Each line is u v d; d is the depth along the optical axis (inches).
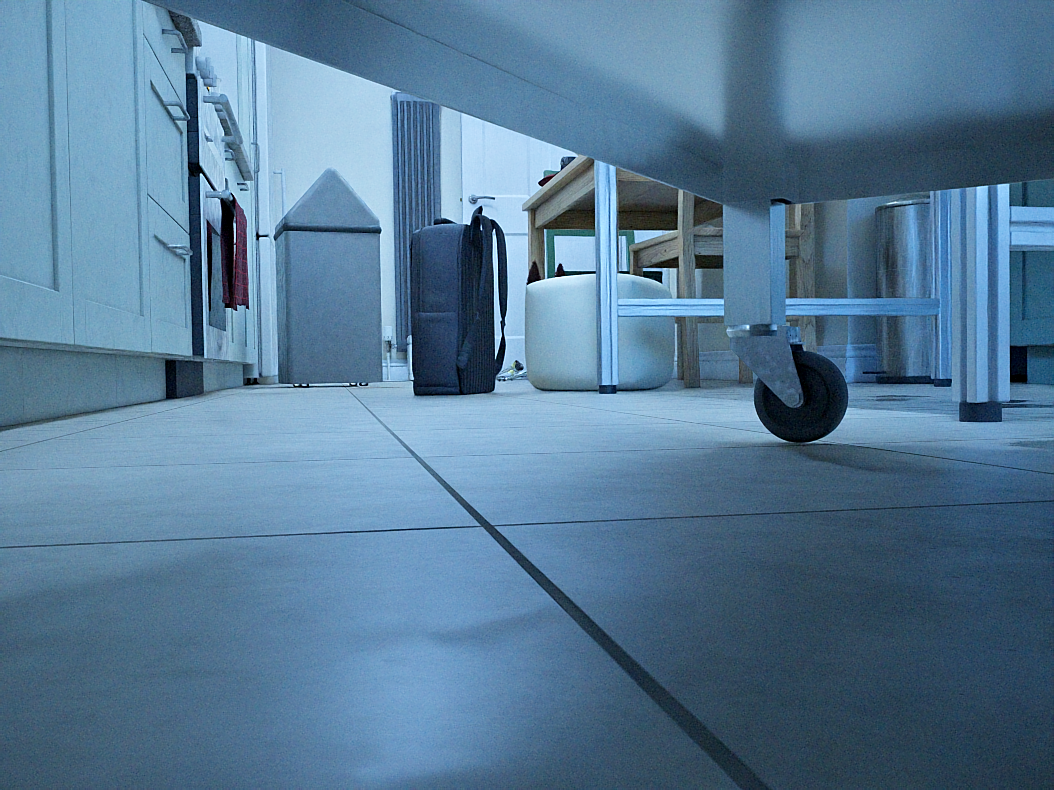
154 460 29.04
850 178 31.17
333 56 16.79
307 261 153.71
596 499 19.04
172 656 8.91
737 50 19.98
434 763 6.40
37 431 44.95
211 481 23.21
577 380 104.21
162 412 64.66
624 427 41.38
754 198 31.25
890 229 117.26
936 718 7.08
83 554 14.04
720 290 165.64
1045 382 103.77
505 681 8.06
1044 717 7.06
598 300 93.93
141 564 13.24
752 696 7.60
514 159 219.59
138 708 7.54
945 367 100.77
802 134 27.39
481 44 19.37
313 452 31.04
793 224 129.68
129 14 71.83
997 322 41.07
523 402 73.20
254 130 188.36
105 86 63.41
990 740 6.65
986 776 6.08
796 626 9.61
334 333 155.32
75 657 8.93
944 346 100.29
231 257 113.03
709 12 17.81
